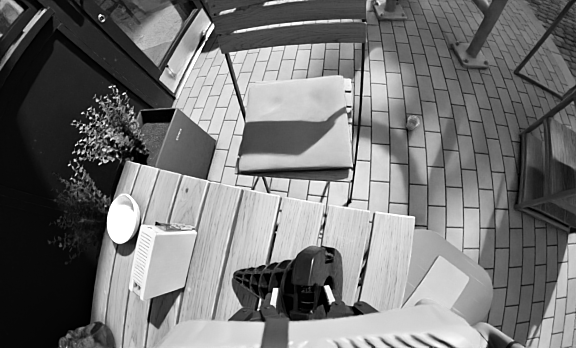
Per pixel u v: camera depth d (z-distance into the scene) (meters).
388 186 0.956
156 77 1.299
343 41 0.491
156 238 0.232
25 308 0.439
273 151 0.599
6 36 0.368
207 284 0.288
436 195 0.884
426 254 0.570
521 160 0.785
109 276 0.326
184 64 1.551
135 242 0.340
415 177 0.939
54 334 0.534
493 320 0.590
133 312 0.289
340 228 0.281
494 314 0.600
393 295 0.232
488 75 1.020
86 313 0.759
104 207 0.697
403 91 1.113
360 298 0.241
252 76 1.393
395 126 1.052
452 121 0.985
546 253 0.602
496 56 1.050
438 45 1.178
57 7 0.538
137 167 0.403
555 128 0.586
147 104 1.266
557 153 0.553
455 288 0.496
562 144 0.554
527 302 0.556
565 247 0.565
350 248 0.268
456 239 0.789
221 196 0.335
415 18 1.308
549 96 0.851
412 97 1.088
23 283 0.466
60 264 0.679
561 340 0.392
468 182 0.861
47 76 0.602
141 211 0.361
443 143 0.959
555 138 0.574
